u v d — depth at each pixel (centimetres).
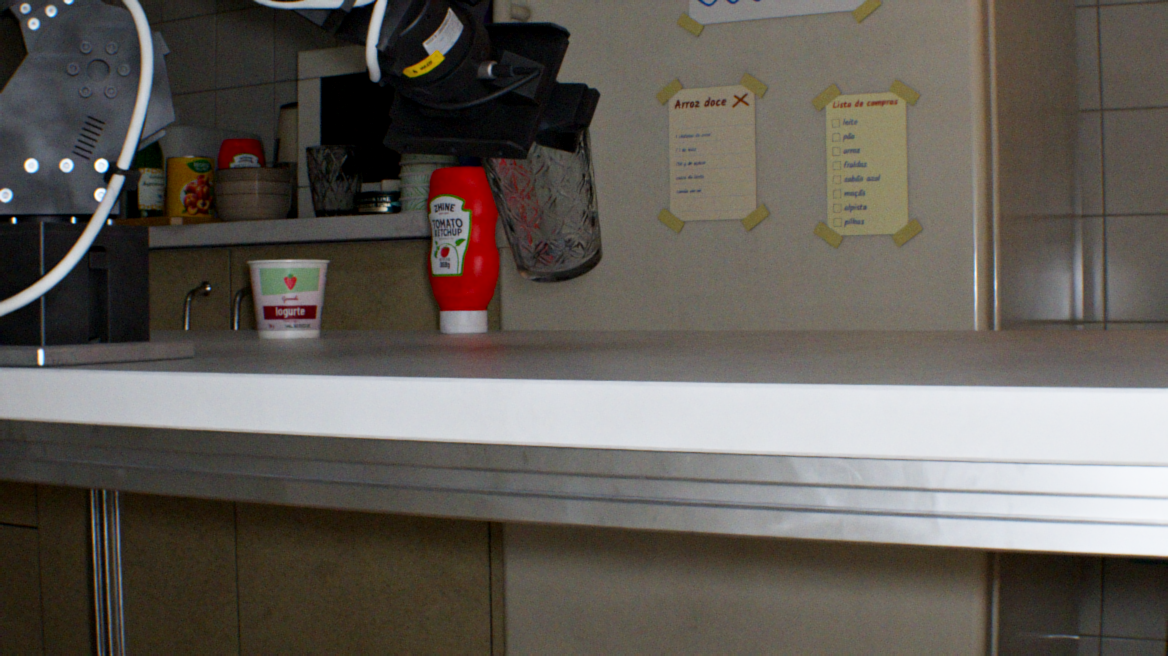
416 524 192.4
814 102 160.2
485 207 136.7
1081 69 206.4
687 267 168.0
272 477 67.3
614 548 173.0
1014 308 163.8
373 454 64.6
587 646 174.9
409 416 62.5
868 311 158.0
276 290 125.9
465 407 61.3
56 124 78.6
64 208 78.8
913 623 156.0
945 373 61.1
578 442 59.0
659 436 57.4
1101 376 57.1
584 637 175.1
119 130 79.8
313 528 200.6
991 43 157.4
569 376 62.3
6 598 232.1
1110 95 204.5
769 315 163.4
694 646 168.3
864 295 158.2
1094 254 206.1
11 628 231.7
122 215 249.9
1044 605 180.4
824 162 160.0
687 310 168.1
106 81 79.5
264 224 198.5
